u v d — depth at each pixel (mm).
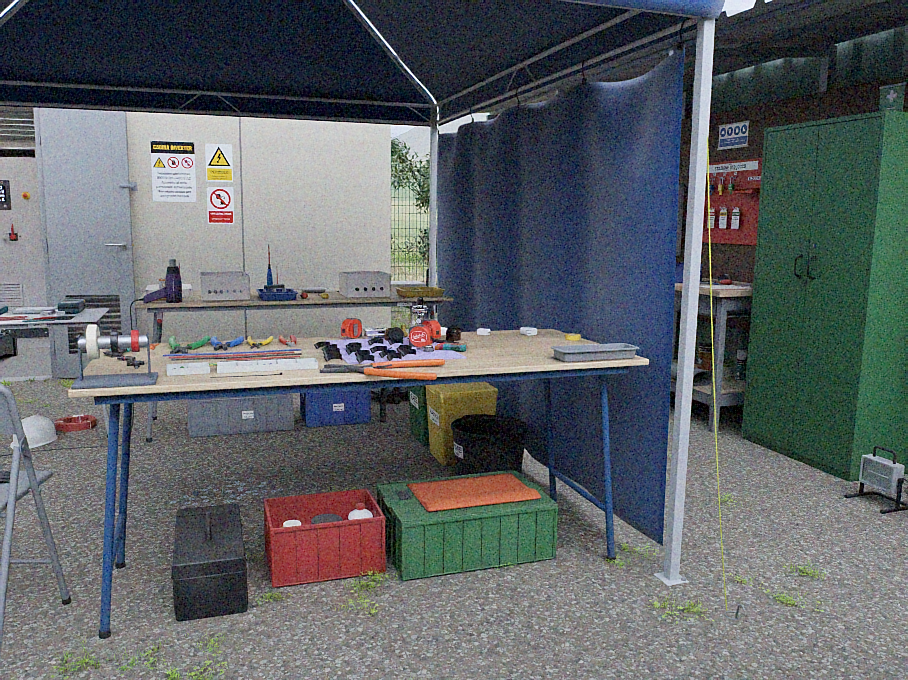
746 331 5231
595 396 3141
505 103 6120
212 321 6096
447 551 2635
